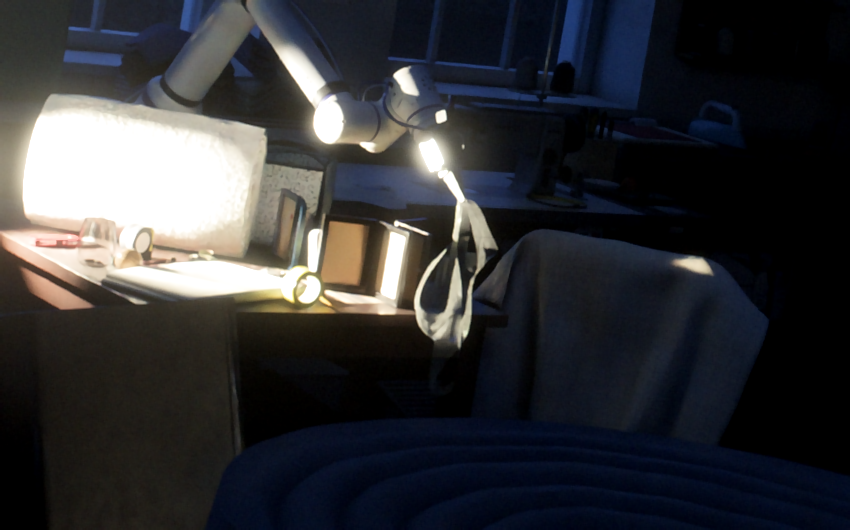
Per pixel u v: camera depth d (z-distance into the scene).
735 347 6.163
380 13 8.254
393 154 7.890
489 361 6.228
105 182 5.940
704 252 9.362
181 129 6.013
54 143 5.940
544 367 6.234
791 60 9.469
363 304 5.834
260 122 7.634
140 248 5.889
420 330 5.903
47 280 5.819
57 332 4.719
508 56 8.987
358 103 5.946
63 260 5.732
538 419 6.246
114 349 4.818
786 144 9.401
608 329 6.229
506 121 7.555
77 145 5.943
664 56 9.081
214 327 5.023
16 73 7.170
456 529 1.695
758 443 8.346
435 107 5.940
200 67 6.383
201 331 4.995
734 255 9.182
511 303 6.230
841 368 9.872
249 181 6.017
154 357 4.892
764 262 9.291
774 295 9.345
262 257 6.187
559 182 8.055
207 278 5.677
